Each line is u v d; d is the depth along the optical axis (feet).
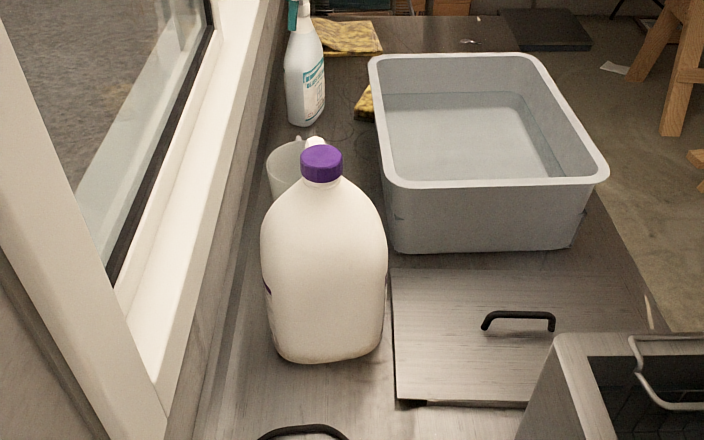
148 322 1.592
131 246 1.649
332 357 2.342
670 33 8.914
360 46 4.571
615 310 2.566
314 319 2.155
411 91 3.597
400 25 5.002
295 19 3.300
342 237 1.951
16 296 0.904
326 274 2.003
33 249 0.884
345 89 4.149
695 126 8.827
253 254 2.874
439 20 5.090
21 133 0.851
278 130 3.732
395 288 2.646
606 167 2.632
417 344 2.413
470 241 2.825
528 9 11.663
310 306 2.102
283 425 2.190
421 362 2.347
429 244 2.824
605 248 2.936
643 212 7.283
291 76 3.519
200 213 1.942
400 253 2.890
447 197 2.606
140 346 1.533
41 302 0.952
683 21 8.011
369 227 2.006
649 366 1.460
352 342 2.296
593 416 1.298
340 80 4.249
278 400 2.268
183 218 1.919
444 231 2.764
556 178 2.566
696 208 7.355
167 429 1.719
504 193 2.609
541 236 2.828
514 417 2.226
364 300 2.144
